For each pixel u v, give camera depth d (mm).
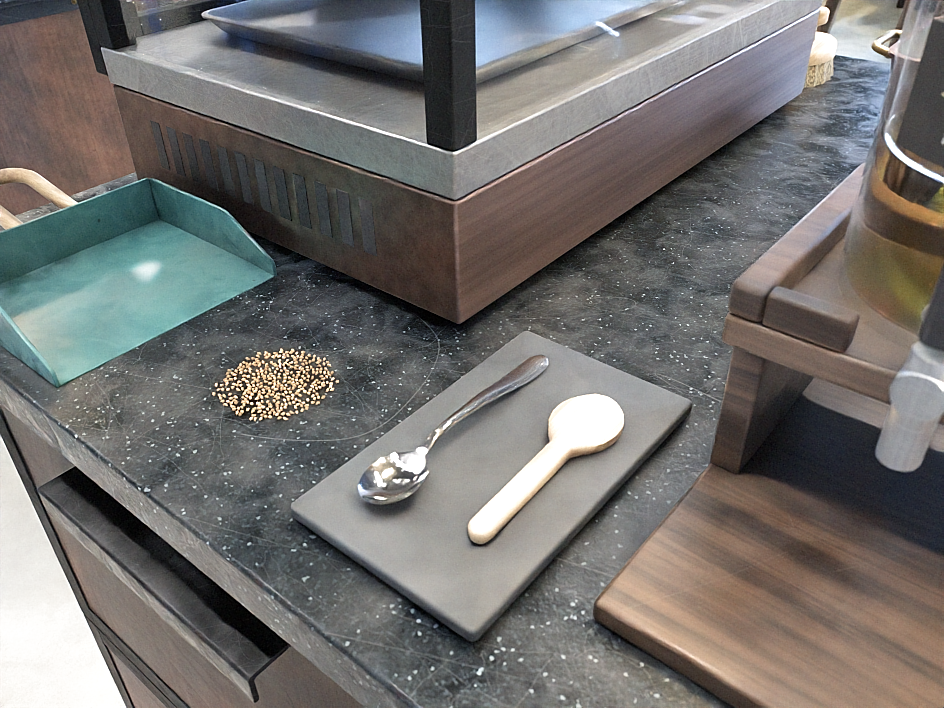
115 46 656
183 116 635
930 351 266
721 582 364
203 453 460
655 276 608
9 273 615
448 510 405
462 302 530
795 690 321
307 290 602
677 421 459
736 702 327
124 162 1877
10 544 1595
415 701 336
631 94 603
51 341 549
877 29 4459
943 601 353
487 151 492
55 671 1367
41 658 1388
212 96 597
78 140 1777
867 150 793
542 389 482
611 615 354
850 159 776
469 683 342
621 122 606
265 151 586
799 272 366
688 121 695
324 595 379
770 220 678
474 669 347
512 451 439
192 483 441
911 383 267
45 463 680
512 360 506
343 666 364
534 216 560
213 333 558
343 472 428
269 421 482
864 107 890
